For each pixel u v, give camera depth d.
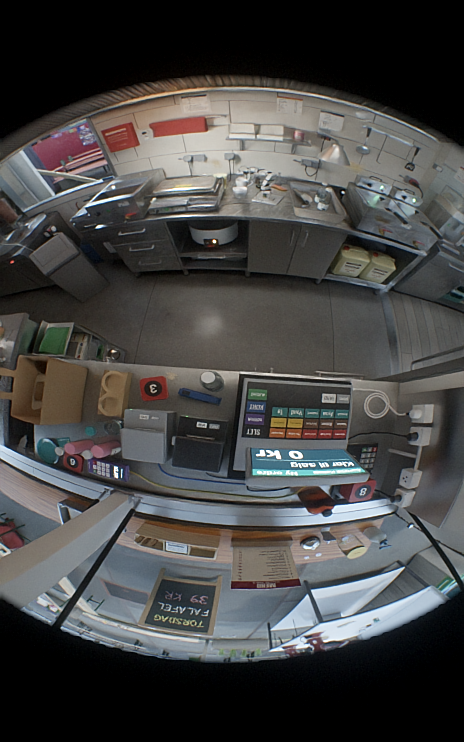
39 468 0.725
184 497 0.737
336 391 0.654
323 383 0.663
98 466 0.710
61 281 1.498
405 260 1.240
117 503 0.592
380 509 0.630
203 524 0.669
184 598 0.900
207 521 0.667
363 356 1.717
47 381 0.611
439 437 0.482
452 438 0.421
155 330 1.836
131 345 1.820
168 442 0.698
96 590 1.153
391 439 0.742
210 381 0.601
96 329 1.871
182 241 1.553
